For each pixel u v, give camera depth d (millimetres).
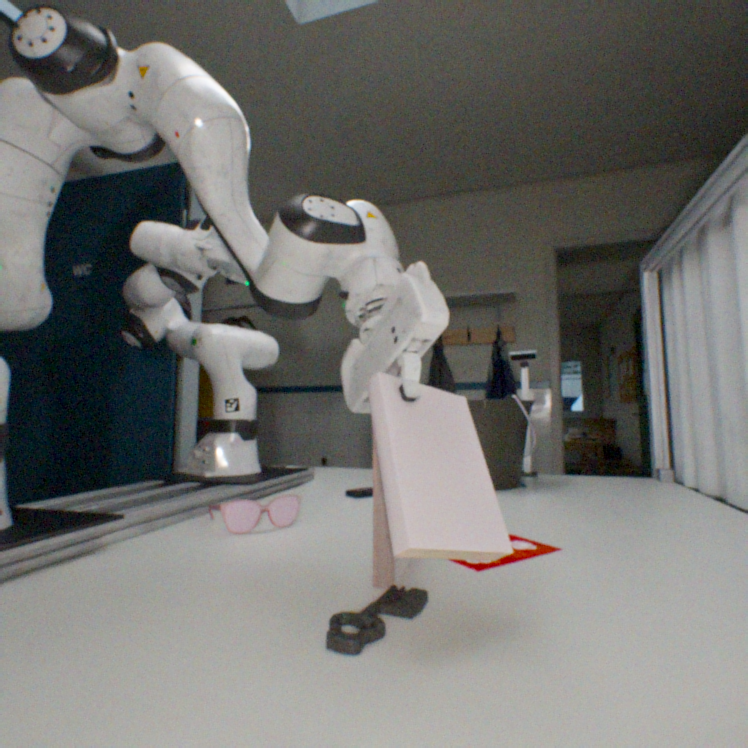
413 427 471
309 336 3328
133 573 567
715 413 1084
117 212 1720
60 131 638
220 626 426
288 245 549
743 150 811
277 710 306
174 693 325
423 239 3132
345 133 2427
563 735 283
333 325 3277
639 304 4950
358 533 760
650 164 2730
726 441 1016
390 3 1658
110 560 618
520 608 465
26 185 619
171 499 848
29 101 616
